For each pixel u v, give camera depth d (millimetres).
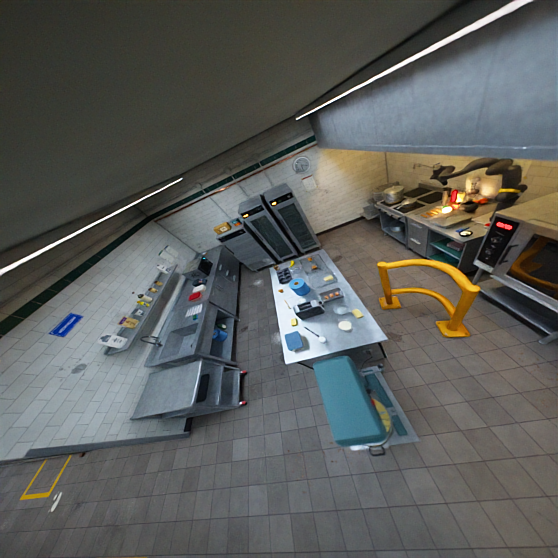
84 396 1720
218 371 2276
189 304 3055
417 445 1548
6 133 124
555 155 728
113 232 2865
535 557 1071
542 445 1327
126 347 1977
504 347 1792
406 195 2976
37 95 107
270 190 3615
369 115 1582
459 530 1215
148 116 212
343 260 3641
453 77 893
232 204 3814
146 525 1833
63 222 950
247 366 2716
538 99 691
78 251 2319
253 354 2830
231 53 170
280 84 391
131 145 284
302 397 2141
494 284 2057
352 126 1907
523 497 1214
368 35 362
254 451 1940
